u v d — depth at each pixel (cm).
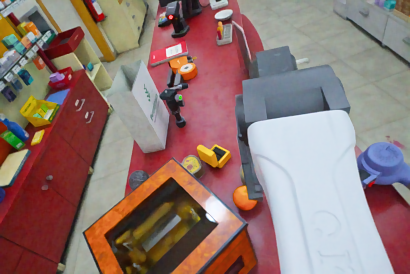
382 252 10.8
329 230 11.6
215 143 81.5
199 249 39.9
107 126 284.8
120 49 422.4
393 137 173.1
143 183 52.9
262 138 16.0
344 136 14.4
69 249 186.8
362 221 11.6
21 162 168.2
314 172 13.5
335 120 15.2
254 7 396.0
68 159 205.0
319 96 17.1
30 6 246.5
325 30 290.9
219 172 73.1
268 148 15.4
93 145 244.6
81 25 380.2
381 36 237.6
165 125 91.5
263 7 386.0
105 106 286.8
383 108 192.2
